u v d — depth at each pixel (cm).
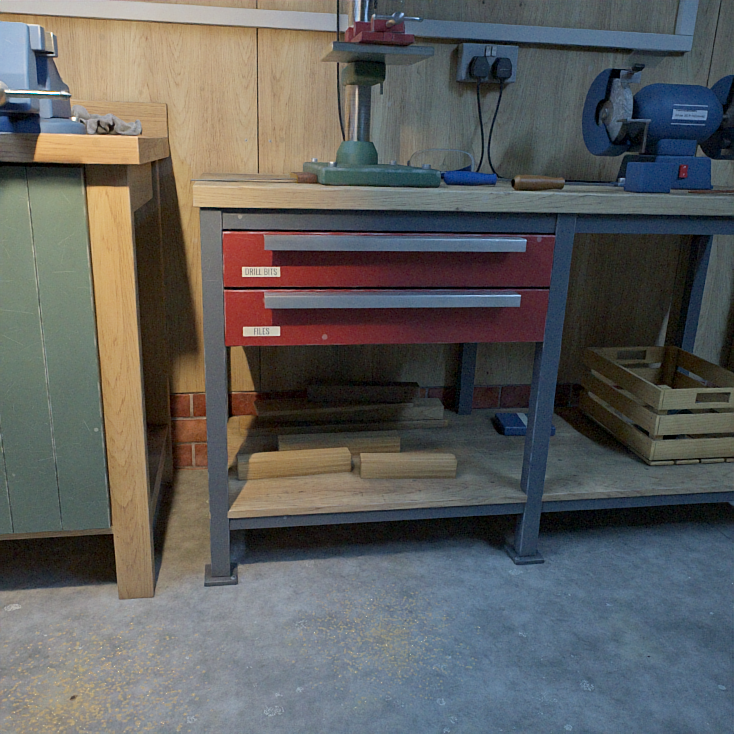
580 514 187.2
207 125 179.3
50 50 112.7
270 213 133.0
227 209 131.6
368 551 167.1
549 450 184.2
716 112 165.1
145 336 184.9
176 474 202.5
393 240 134.2
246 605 146.2
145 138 127.6
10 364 127.1
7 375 127.6
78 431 132.7
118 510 140.8
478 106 183.0
